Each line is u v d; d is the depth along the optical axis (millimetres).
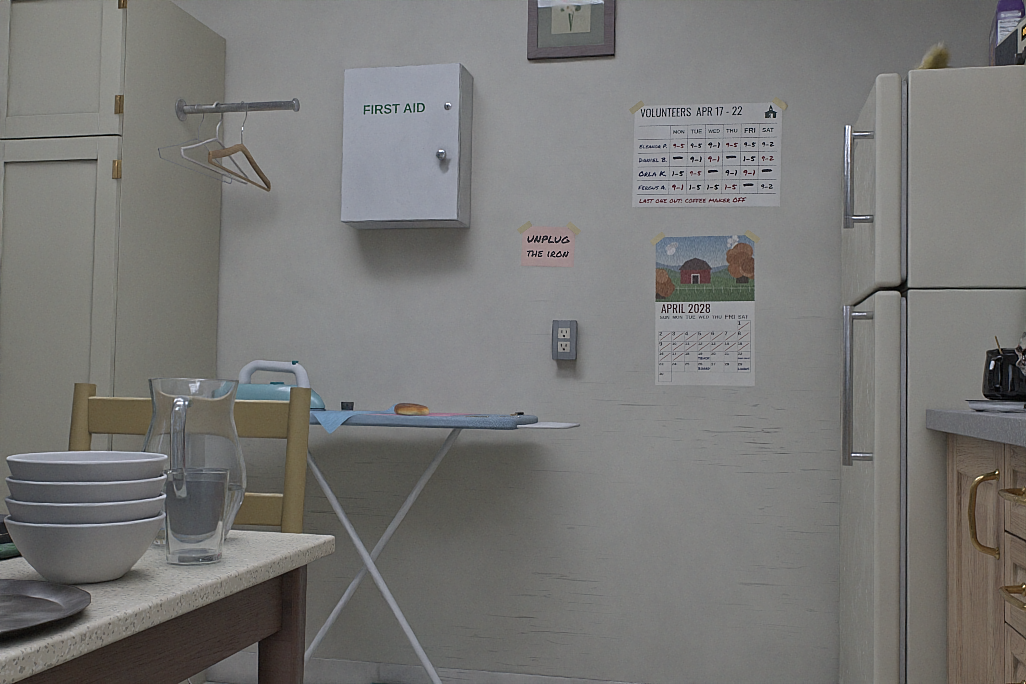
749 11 2938
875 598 2104
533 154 3054
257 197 3237
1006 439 1470
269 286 3215
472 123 3098
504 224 3063
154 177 2873
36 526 949
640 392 2956
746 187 2916
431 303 3101
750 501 2877
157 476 1029
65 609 861
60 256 2734
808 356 2861
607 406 2974
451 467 3065
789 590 2845
